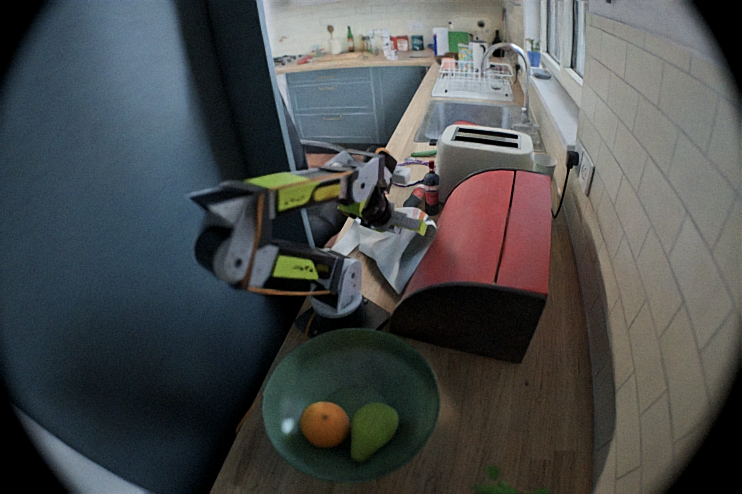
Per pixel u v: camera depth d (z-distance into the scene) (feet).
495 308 1.708
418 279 2.039
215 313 2.067
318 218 5.388
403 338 2.182
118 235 1.321
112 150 1.231
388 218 2.279
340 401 1.823
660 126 1.157
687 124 0.913
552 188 3.309
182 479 1.616
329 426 1.499
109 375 1.232
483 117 5.461
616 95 1.674
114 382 1.256
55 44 0.793
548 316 2.140
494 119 5.421
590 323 1.984
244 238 1.294
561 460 1.367
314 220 5.317
